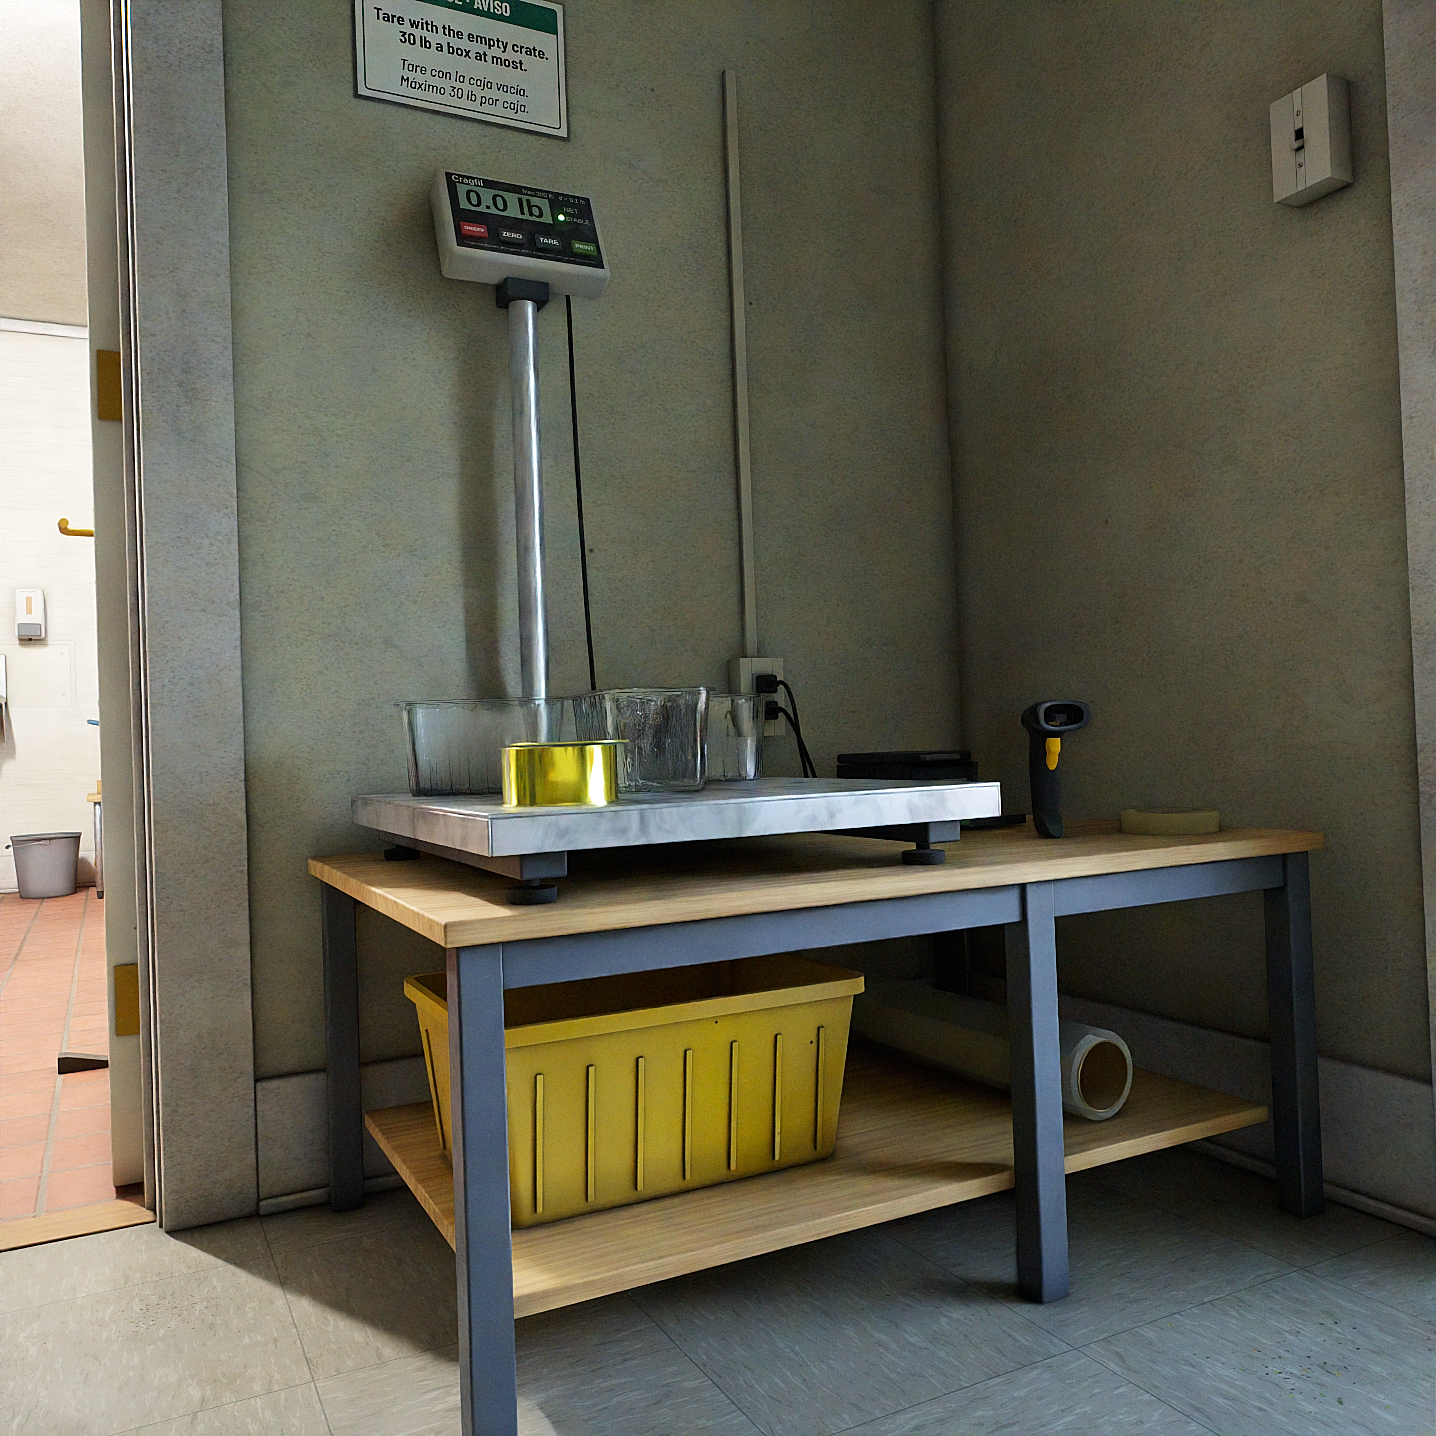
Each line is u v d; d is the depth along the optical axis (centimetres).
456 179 155.7
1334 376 137.8
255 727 149.1
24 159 392.7
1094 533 171.7
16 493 532.2
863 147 194.2
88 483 545.3
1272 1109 145.5
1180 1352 106.0
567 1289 97.7
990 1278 121.6
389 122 159.1
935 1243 130.4
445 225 152.4
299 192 153.6
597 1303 119.3
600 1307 118.5
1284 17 142.3
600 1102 111.2
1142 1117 133.8
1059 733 137.6
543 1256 103.2
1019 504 185.5
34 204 424.5
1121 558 167.2
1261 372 146.4
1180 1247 127.2
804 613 186.2
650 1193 114.4
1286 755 144.6
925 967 194.6
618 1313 117.1
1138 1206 138.4
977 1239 131.1
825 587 188.2
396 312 158.8
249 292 150.4
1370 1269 120.5
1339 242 136.8
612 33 174.4
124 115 150.5
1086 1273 122.0
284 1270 129.7
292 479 152.1
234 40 150.5
